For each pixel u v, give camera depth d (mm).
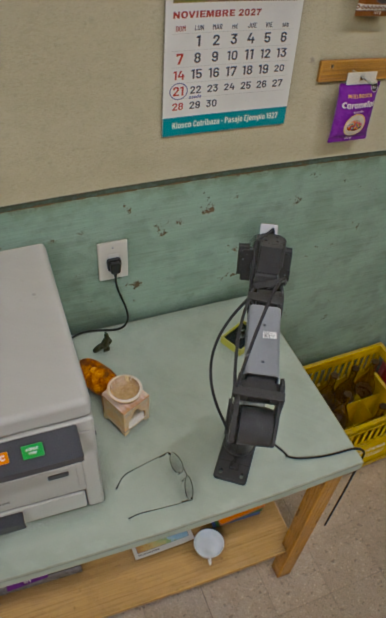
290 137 1309
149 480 1186
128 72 1059
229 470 1203
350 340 2034
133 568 1577
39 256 1131
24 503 1023
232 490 1179
